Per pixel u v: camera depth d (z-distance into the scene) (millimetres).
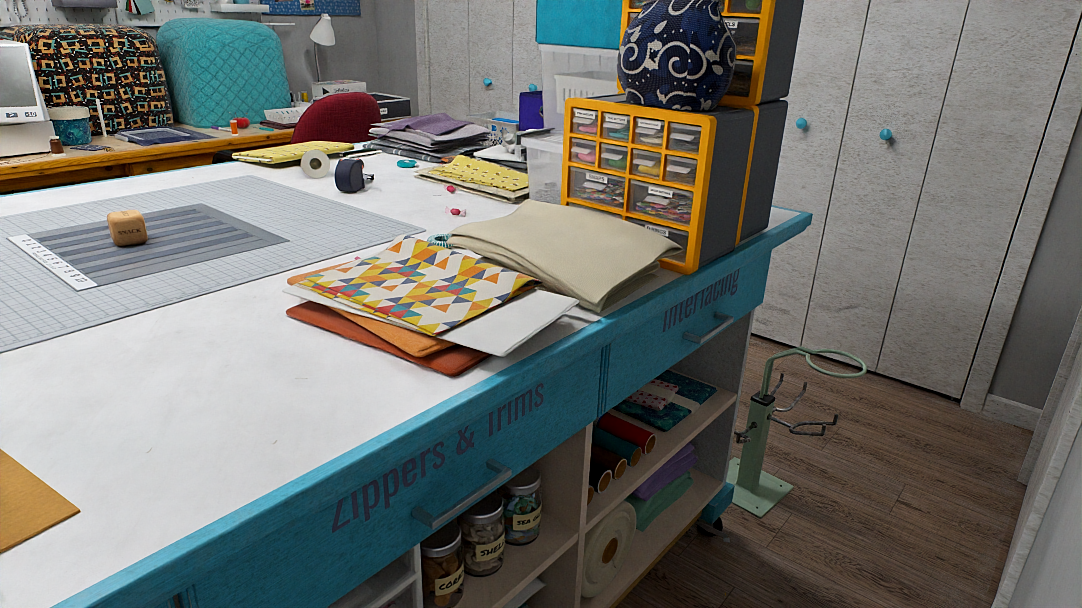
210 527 569
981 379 2453
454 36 3584
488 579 1140
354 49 3854
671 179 1116
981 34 2187
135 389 759
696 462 1860
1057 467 912
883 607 1666
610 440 1442
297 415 724
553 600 1356
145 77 2767
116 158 2442
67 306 941
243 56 2937
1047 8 2068
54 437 674
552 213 1185
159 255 1126
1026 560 972
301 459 656
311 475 635
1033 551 912
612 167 1193
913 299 2545
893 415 2466
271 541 681
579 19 1469
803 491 2058
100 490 606
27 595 499
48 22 2743
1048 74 2112
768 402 1920
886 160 2466
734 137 1119
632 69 1134
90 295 976
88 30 2618
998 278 2375
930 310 2519
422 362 822
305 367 817
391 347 850
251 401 745
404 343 830
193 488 612
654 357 1239
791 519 1943
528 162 1461
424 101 3826
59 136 2495
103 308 939
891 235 2528
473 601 1097
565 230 1117
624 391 1185
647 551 1582
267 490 613
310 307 945
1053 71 2102
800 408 2487
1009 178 2251
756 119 1193
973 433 2377
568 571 1300
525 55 3333
